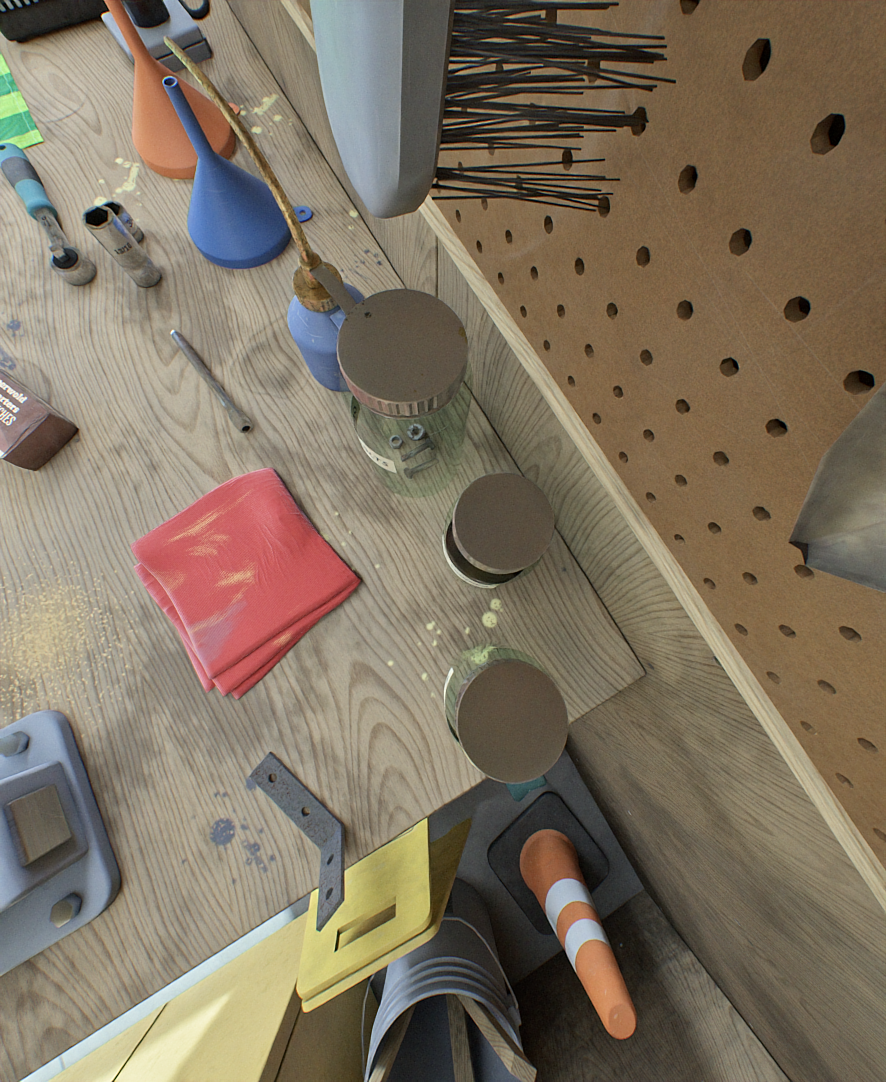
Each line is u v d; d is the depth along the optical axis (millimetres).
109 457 395
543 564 387
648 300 147
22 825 274
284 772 336
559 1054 844
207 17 534
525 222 186
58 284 436
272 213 434
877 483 73
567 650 370
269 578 369
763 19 86
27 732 326
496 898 1085
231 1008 818
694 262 125
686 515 184
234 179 402
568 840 1099
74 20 512
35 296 432
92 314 429
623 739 555
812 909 308
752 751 276
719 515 166
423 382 233
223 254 434
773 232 103
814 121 87
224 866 323
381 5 59
